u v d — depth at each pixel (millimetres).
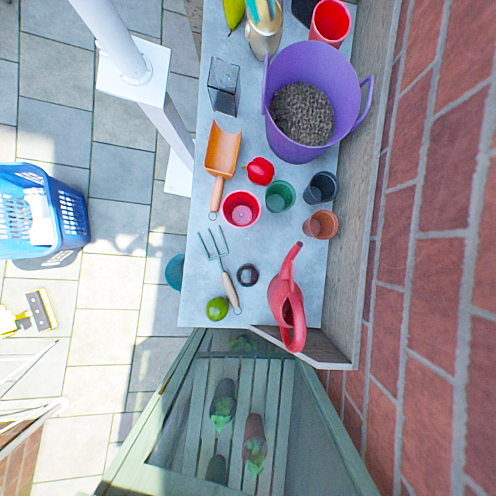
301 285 538
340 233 482
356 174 439
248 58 510
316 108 471
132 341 1307
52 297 1247
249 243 517
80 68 1251
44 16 1228
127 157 1286
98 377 1287
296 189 532
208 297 506
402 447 300
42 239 1145
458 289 240
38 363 1246
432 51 318
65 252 1251
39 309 1191
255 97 514
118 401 1304
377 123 388
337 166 540
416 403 282
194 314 502
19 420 1118
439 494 250
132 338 1307
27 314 1202
